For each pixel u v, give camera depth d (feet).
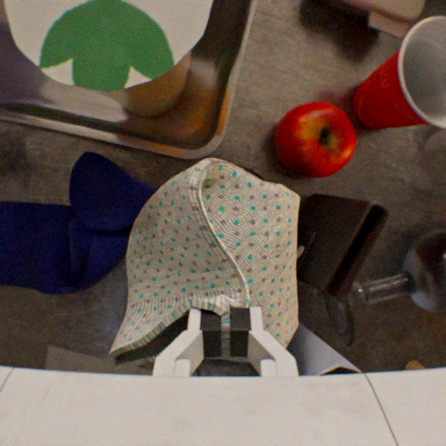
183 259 0.618
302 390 0.364
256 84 1.029
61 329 1.079
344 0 0.890
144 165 1.033
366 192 1.105
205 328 0.488
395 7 0.880
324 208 0.930
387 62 0.822
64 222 1.026
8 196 1.009
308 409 0.344
